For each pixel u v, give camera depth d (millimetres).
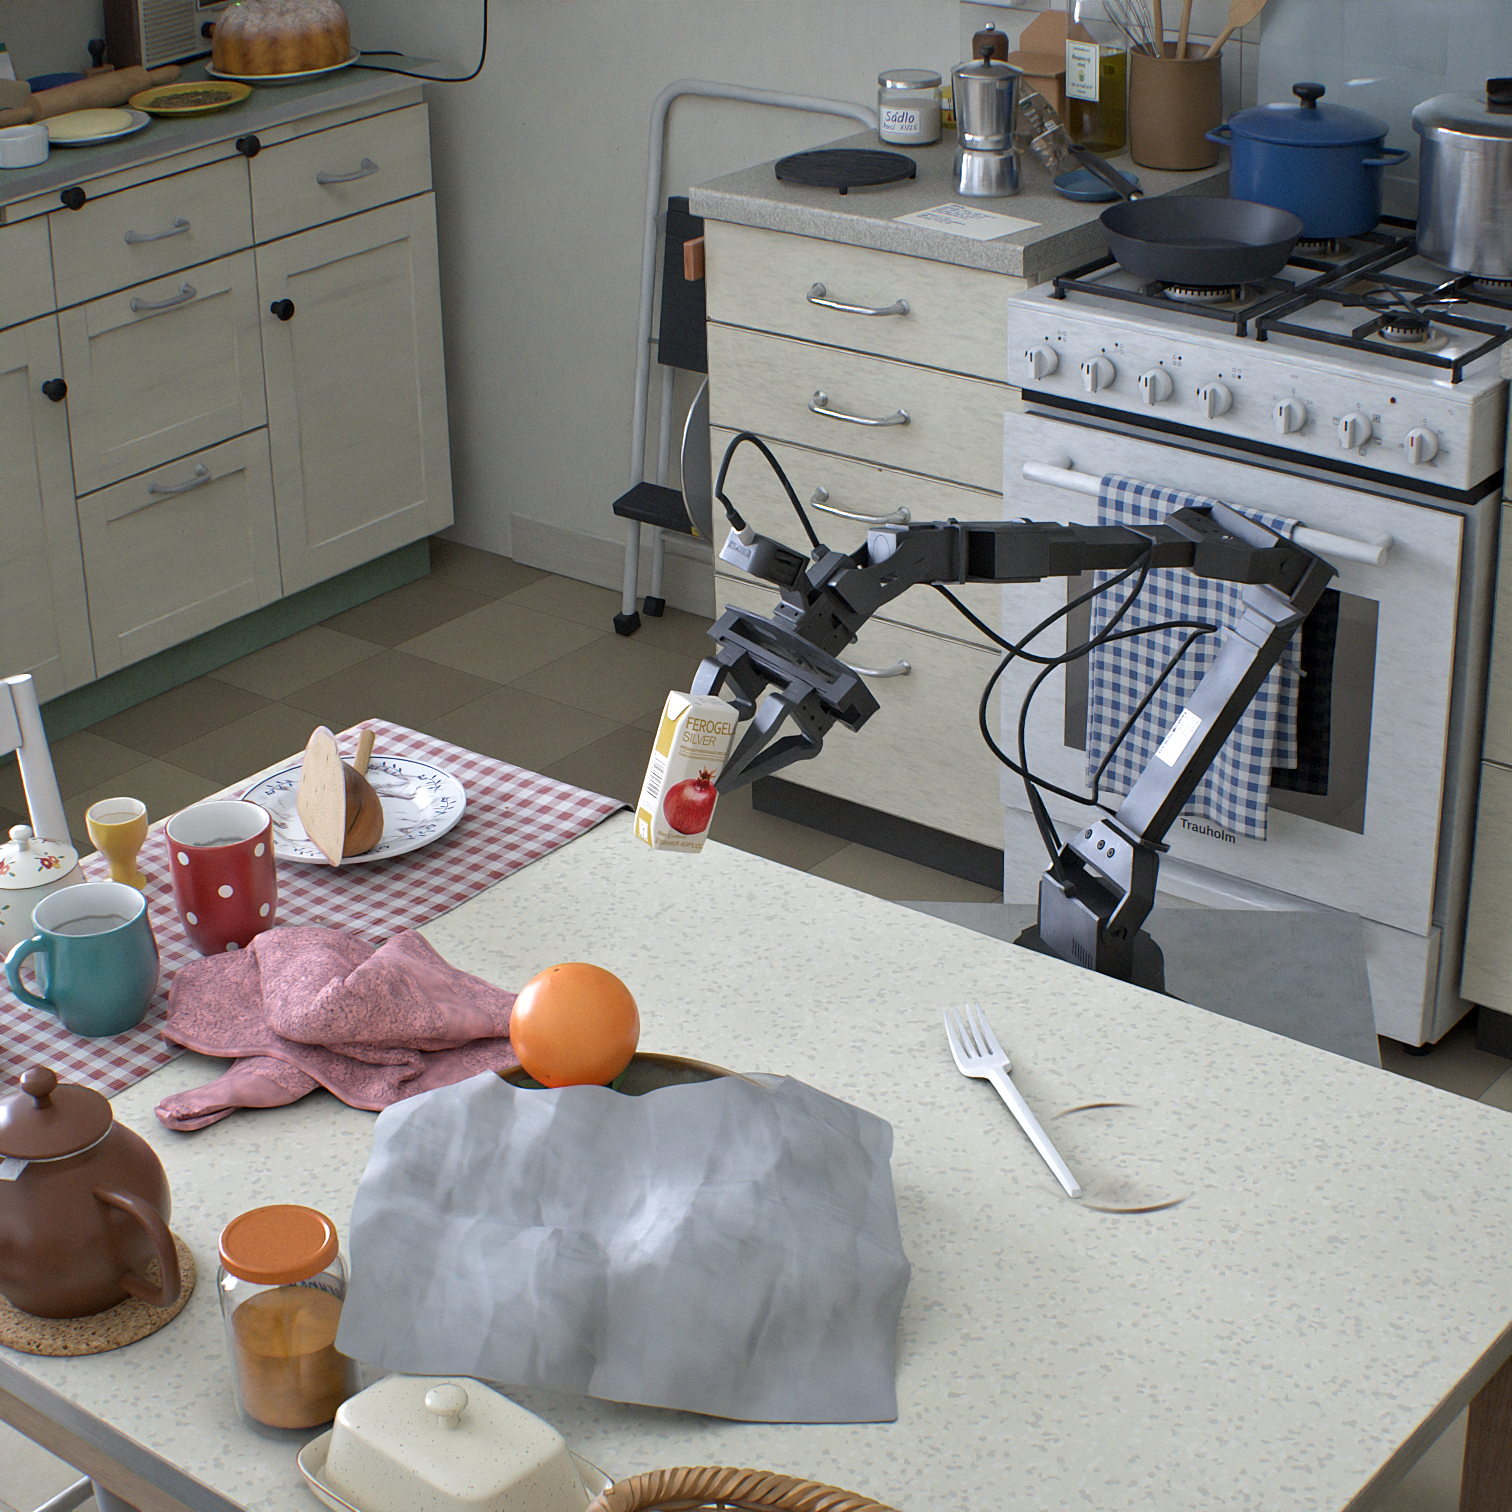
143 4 4489
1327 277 3351
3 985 2127
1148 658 3313
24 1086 1707
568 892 2249
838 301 3547
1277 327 3178
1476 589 3140
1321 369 3120
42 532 4182
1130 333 3261
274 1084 1960
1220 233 3437
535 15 4522
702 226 4387
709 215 3651
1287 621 2209
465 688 4497
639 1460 1624
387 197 4558
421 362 4719
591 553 4840
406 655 4618
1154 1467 1606
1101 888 2272
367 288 4588
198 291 4294
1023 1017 2064
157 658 4481
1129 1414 1651
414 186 4599
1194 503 3203
